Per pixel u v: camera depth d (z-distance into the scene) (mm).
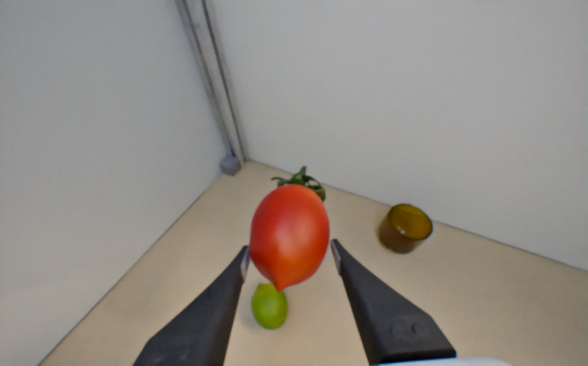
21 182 230
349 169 463
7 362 268
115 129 297
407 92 305
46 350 306
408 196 446
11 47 196
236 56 381
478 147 318
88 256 318
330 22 284
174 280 379
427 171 384
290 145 487
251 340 322
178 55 347
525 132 280
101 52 257
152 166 368
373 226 454
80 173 276
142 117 326
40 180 243
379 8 253
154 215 404
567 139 267
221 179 545
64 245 285
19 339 272
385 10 252
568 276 386
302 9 287
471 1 219
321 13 281
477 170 344
